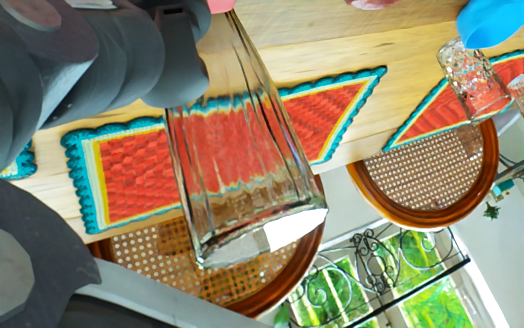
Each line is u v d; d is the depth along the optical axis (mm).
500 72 943
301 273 893
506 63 916
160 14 125
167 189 633
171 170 592
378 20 554
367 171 1041
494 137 1272
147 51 65
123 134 475
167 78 137
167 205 674
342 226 2721
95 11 58
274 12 447
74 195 531
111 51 56
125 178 550
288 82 568
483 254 3016
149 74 66
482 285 2910
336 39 543
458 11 638
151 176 586
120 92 61
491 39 676
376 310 2517
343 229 2712
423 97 847
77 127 435
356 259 2665
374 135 882
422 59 709
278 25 467
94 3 60
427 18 610
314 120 684
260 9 434
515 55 897
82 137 442
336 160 893
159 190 622
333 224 2704
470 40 649
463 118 1084
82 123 434
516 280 2998
